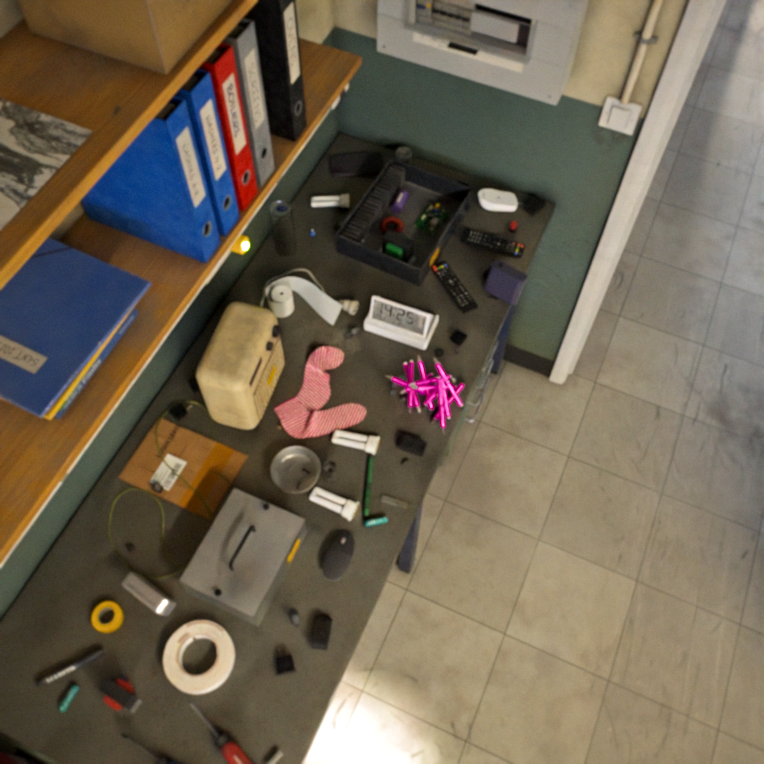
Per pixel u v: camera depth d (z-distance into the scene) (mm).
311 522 1717
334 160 2277
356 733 2277
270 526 1630
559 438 2783
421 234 2147
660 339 3011
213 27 1094
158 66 1034
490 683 2353
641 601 2488
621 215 2141
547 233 2332
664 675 2373
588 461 2739
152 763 1467
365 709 2311
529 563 2546
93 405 1178
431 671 2369
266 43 1313
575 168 2097
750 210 3365
